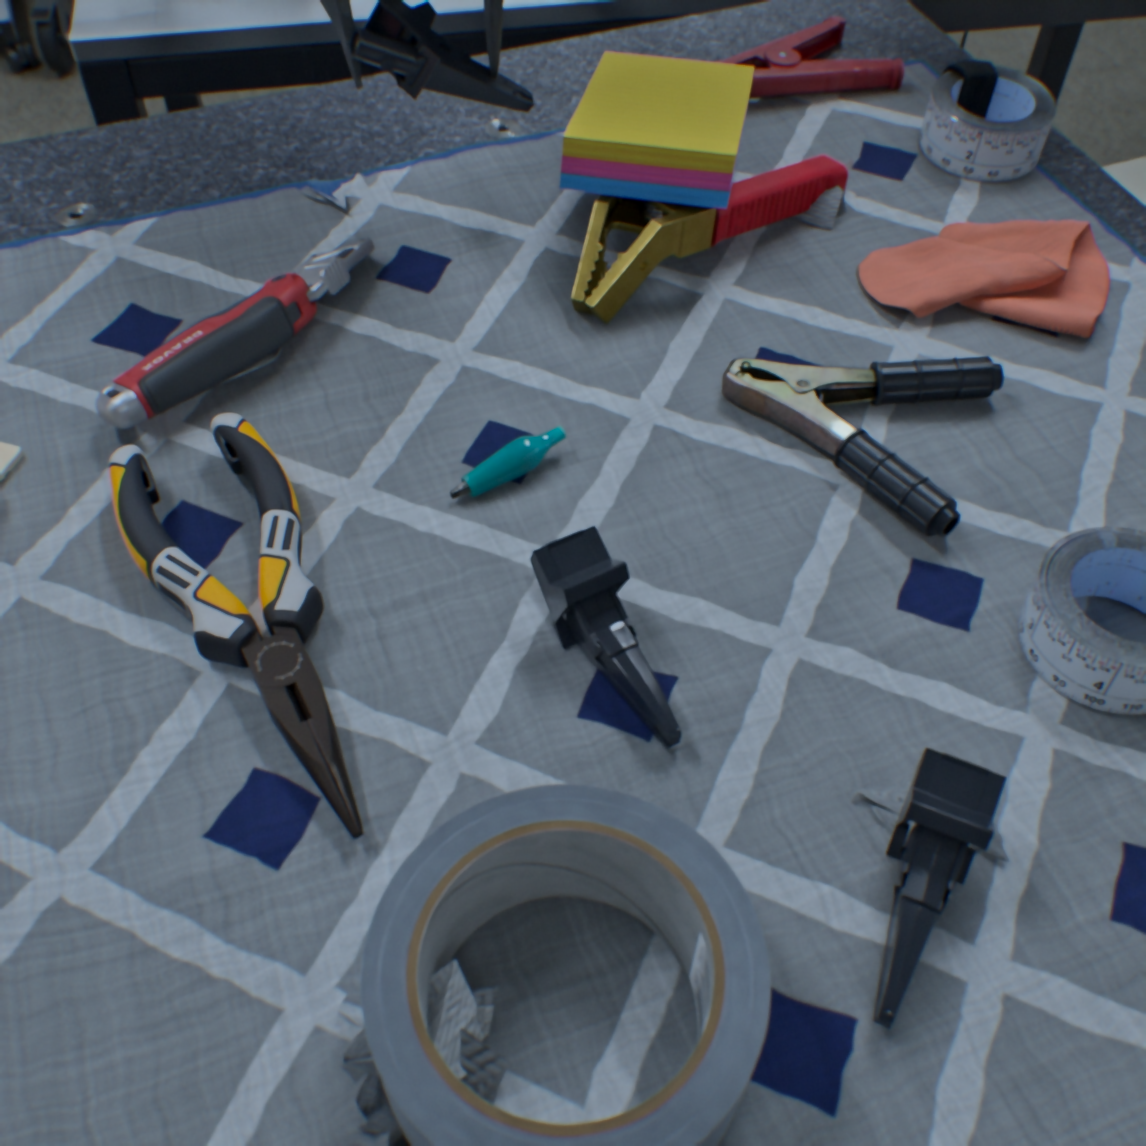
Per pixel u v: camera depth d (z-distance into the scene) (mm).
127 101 781
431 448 506
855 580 464
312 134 656
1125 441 513
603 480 495
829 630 448
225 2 775
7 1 2352
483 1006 354
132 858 387
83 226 600
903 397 516
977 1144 338
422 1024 312
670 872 339
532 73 699
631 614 452
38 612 450
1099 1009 362
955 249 581
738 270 583
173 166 636
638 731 419
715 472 499
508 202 614
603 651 421
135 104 783
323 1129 333
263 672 417
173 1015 357
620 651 420
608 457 504
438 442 508
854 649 442
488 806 351
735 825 398
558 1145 294
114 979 363
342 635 445
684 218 546
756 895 383
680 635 447
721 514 484
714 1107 300
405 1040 309
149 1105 342
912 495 469
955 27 846
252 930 374
